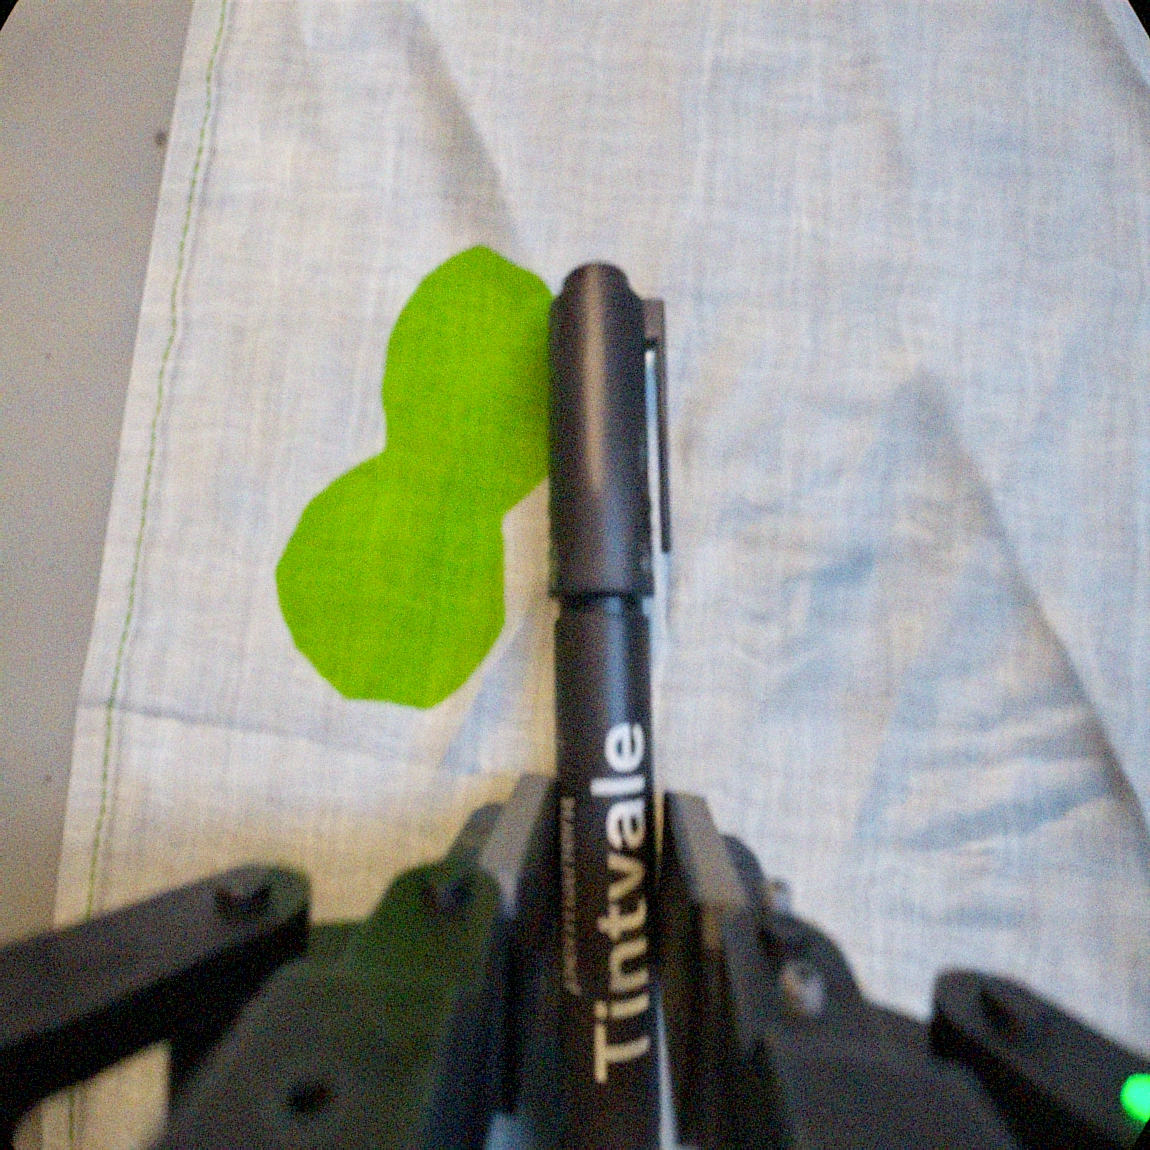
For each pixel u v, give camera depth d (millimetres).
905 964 101
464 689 111
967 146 111
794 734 106
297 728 113
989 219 110
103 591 120
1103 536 104
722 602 108
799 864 103
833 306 111
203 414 121
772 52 116
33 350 127
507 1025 64
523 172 119
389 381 118
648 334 101
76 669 120
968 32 113
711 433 110
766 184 114
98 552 122
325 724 113
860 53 115
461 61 122
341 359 119
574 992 90
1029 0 113
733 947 53
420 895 56
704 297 112
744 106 115
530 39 121
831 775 104
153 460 121
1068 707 102
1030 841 100
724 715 107
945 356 108
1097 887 99
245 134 126
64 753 119
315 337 120
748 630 108
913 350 109
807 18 116
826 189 113
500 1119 105
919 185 111
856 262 111
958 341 108
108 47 132
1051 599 103
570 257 116
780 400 110
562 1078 92
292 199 123
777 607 108
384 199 121
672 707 107
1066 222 108
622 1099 87
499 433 115
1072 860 100
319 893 111
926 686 104
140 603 119
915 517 107
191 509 120
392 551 115
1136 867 98
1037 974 99
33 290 128
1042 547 104
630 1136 87
